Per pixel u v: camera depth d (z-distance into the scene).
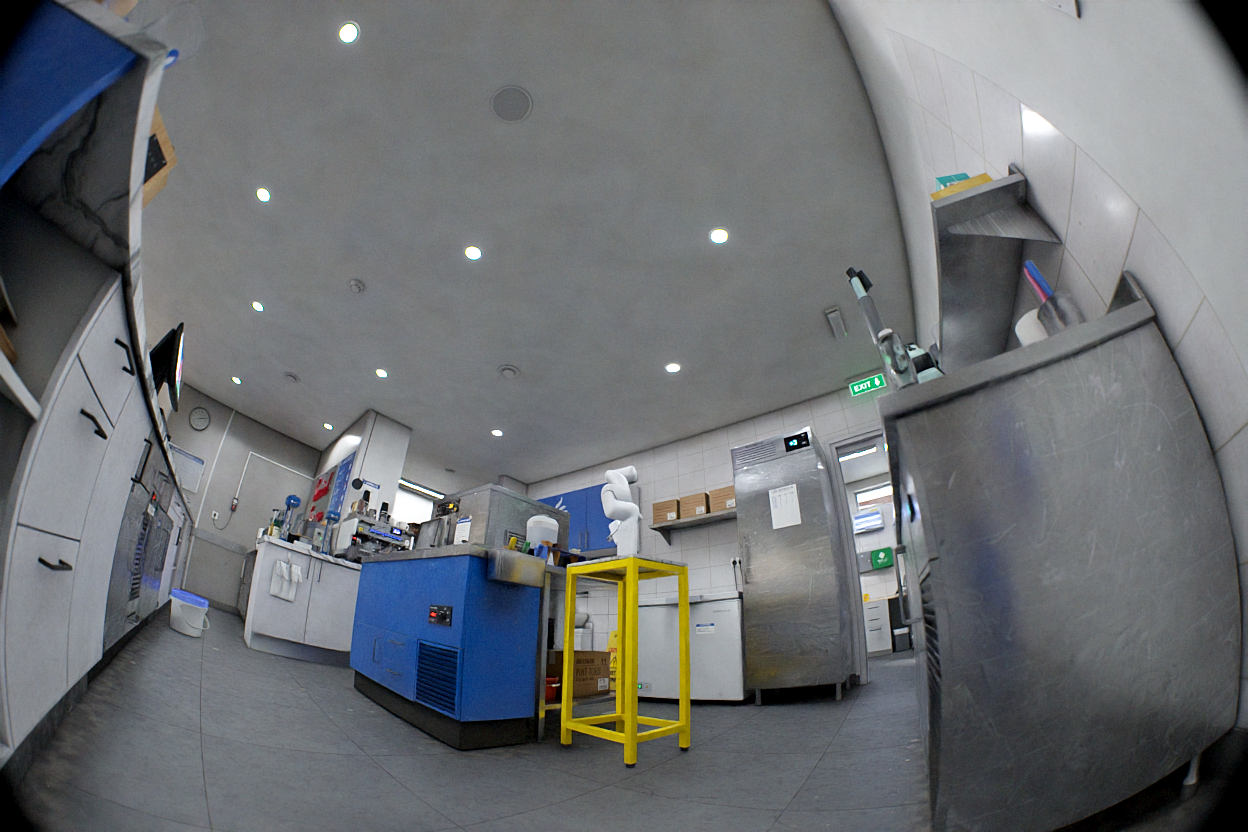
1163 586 0.185
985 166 0.749
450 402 3.911
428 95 1.457
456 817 0.684
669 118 1.636
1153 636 0.169
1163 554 0.202
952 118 0.778
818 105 1.472
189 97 0.960
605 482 4.941
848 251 2.242
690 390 3.685
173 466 1.125
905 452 0.579
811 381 3.503
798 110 1.517
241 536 3.759
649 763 1.293
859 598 2.762
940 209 0.731
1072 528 0.345
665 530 4.061
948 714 0.366
